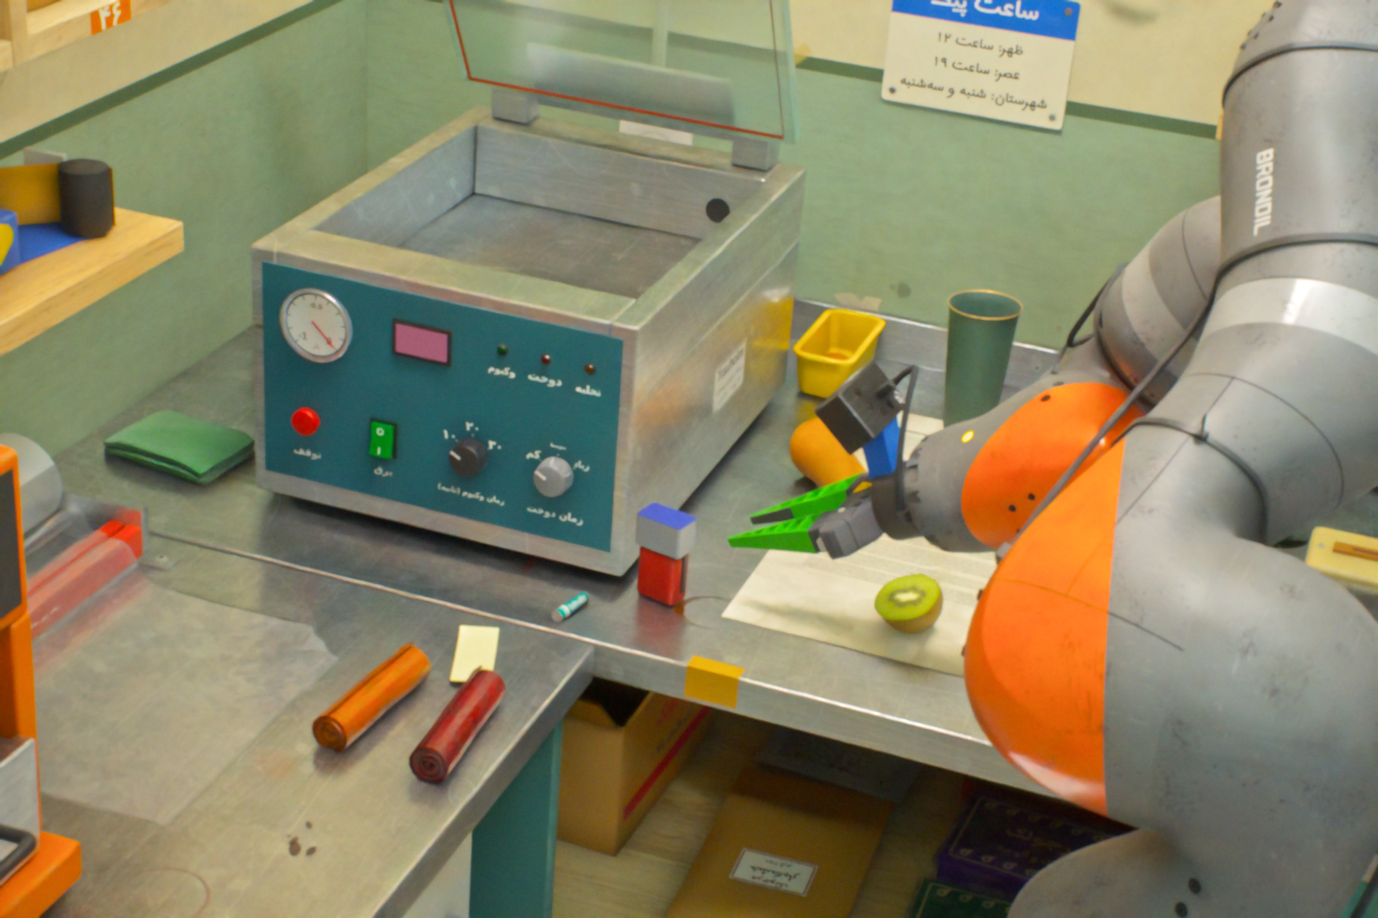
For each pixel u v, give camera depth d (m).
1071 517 1.294
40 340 2.090
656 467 2.019
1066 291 2.401
